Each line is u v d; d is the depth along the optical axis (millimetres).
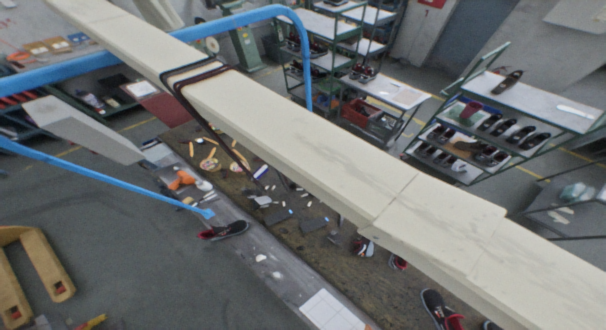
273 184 1324
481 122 1562
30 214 1987
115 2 2074
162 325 1536
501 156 1734
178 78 247
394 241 152
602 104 2882
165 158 1428
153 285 1675
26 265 1748
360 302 986
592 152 2428
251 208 1236
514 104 1223
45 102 853
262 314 1576
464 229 150
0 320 1547
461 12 2556
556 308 126
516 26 2304
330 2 1950
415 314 962
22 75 368
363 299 993
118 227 1925
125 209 2019
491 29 2505
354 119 2324
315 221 1175
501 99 1246
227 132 255
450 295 1003
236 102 225
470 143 1717
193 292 1650
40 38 1968
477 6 2426
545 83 2525
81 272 1722
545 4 2061
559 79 2419
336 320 947
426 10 2613
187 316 1566
